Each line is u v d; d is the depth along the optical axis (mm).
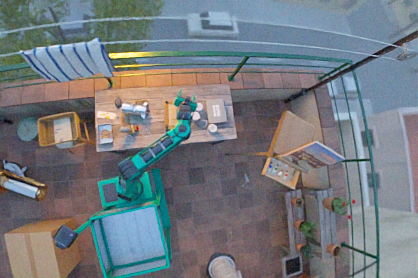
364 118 1760
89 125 2219
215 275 2047
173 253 2212
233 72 1903
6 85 1582
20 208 1914
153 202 1388
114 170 2212
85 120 2079
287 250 2290
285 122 1862
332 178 2162
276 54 1633
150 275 2120
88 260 2003
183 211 2306
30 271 1432
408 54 1093
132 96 1644
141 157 943
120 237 1379
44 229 1601
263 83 2135
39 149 2058
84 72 982
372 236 3753
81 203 2083
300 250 2132
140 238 1408
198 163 2422
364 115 1766
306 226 2027
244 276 2336
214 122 1719
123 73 1842
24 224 1898
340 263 2044
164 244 1293
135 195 1296
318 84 2096
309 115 2448
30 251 1463
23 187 1634
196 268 2237
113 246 1359
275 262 2443
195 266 2239
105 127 1563
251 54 1580
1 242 1793
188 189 2355
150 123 1645
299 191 2322
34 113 1974
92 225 1215
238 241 2386
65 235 814
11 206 1890
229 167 2494
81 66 921
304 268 2514
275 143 1806
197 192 2371
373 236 3739
